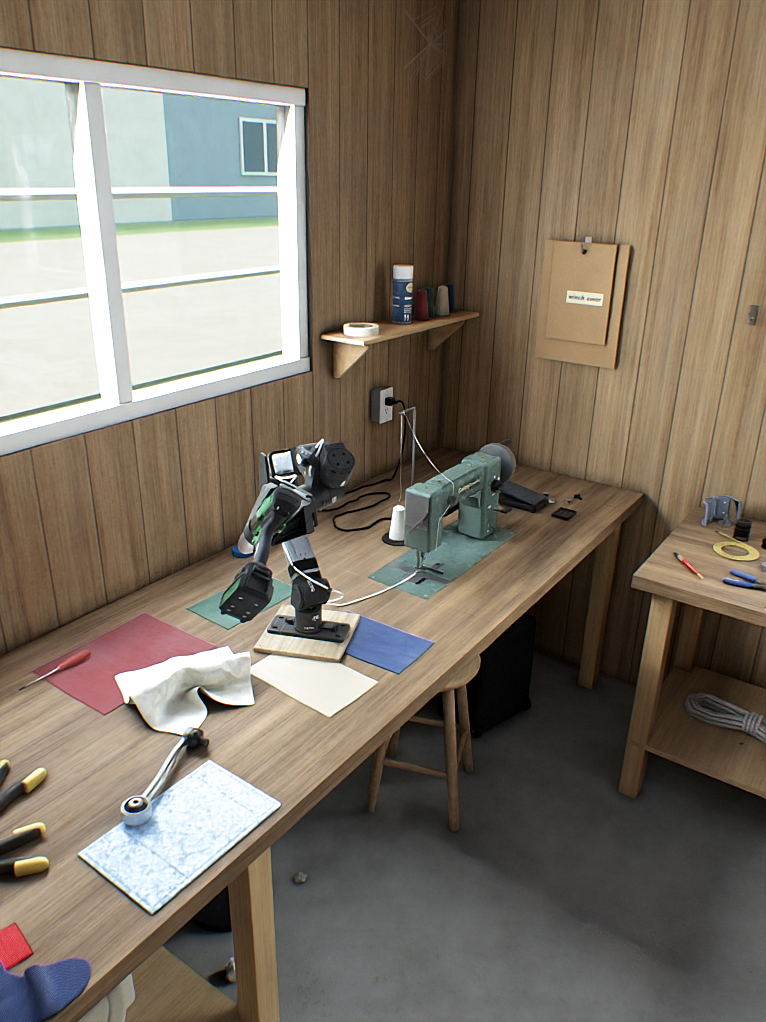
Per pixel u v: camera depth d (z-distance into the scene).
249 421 2.321
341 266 2.493
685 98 2.362
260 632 1.917
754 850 2.336
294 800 1.406
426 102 2.648
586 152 2.578
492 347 2.999
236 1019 1.620
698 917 2.119
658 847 2.342
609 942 2.046
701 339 2.552
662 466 2.758
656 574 2.235
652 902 2.162
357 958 1.993
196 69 1.876
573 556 2.332
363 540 2.407
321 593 1.826
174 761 1.492
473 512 2.397
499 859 2.293
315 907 2.131
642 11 2.355
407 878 2.225
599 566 2.878
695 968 1.980
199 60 1.876
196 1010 1.635
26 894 1.210
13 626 1.836
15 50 1.536
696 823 2.432
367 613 2.009
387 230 2.643
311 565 1.838
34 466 1.782
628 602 2.999
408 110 2.579
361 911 2.122
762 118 2.263
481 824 2.416
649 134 2.451
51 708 1.631
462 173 2.851
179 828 1.335
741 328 2.472
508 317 2.923
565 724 2.867
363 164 2.460
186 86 1.876
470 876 2.235
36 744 1.528
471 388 3.109
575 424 2.900
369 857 2.292
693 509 2.680
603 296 2.664
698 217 2.444
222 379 2.206
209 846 1.300
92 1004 1.085
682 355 2.602
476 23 2.653
